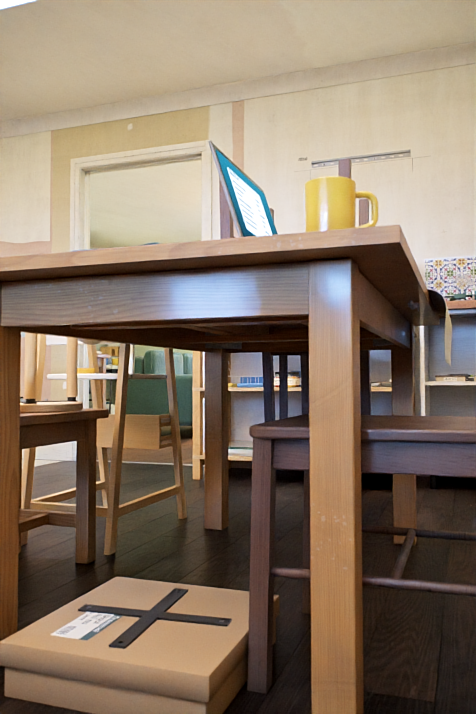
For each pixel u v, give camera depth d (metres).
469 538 1.350
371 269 1.095
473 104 3.545
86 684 1.026
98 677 1.013
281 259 1.003
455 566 1.825
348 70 3.751
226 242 0.965
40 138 4.509
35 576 1.742
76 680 1.033
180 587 1.361
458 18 3.259
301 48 3.549
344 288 0.983
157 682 0.978
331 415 0.982
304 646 1.277
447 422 1.189
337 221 0.961
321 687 0.971
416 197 3.629
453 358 3.503
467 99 3.557
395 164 3.675
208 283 1.068
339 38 3.446
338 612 0.967
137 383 6.060
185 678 0.963
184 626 1.144
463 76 3.569
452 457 1.017
